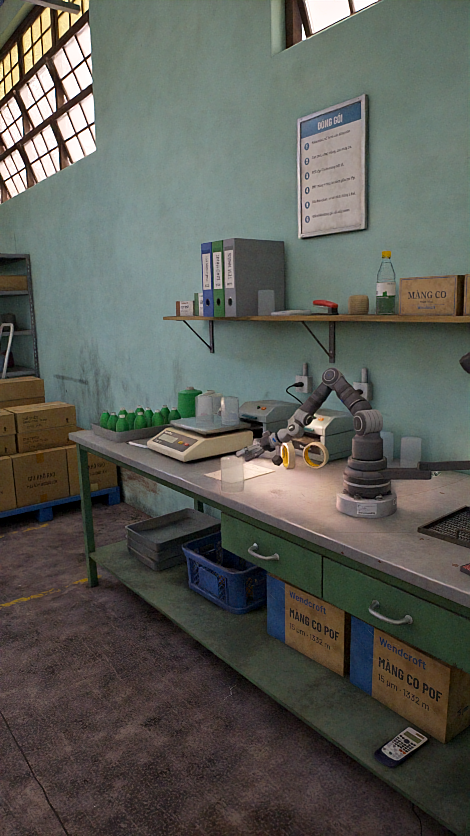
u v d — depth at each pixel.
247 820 1.546
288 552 1.640
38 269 4.983
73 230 4.292
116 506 4.129
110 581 2.986
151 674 2.208
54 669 2.248
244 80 2.590
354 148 2.146
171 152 3.132
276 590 2.065
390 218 2.082
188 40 2.876
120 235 3.719
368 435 1.590
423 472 1.577
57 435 3.932
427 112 1.902
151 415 2.773
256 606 2.317
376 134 2.076
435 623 1.266
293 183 2.441
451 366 1.972
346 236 2.256
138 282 3.614
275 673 1.902
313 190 2.339
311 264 2.426
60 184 4.374
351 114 2.133
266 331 2.713
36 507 3.804
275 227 2.567
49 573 3.091
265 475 2.020
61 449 3.883
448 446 2.024
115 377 4.055
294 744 1.825
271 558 1.671
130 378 3.876
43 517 3.847
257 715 1.966
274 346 2.683
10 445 3.751
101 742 1.853
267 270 2.484
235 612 2.276
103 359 4.172
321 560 1.536
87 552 2.896
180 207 3.135
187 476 2.033
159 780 1.693
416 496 1.755
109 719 1.961
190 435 2.293
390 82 1.996
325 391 1.722
